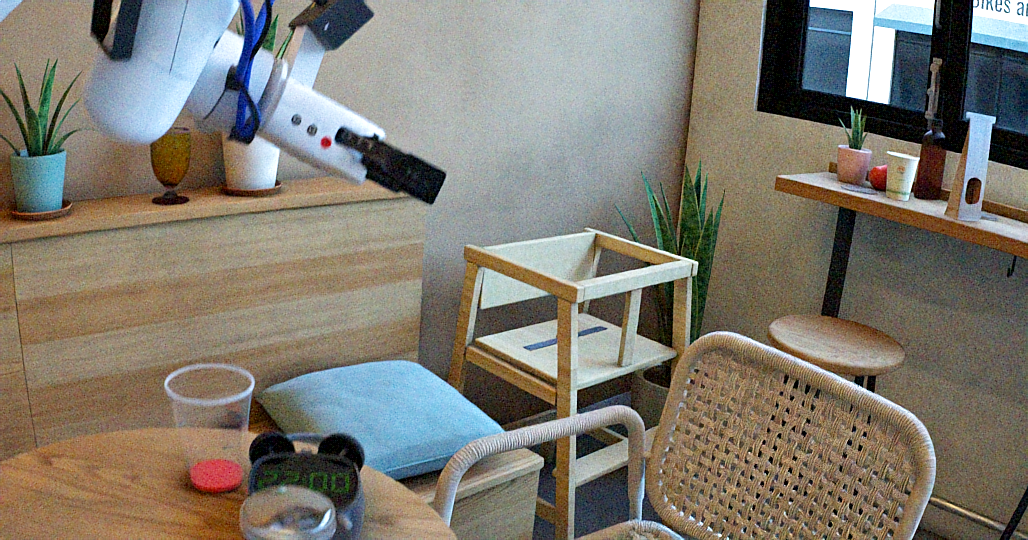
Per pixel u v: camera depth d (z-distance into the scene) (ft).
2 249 3.975
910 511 3.135
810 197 6.412
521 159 7.120
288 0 5.304
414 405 4.950
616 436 7.308
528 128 7.081
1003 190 6.070
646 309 8.907
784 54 7.848
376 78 5.949
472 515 5.036
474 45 6.463
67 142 4.540
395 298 5.962
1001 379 6.243
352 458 2.844
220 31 1.691
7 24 4.063
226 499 2.697
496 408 7.720
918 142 6.713
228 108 1.967
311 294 5.475
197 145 5.156
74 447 2.862
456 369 6.705
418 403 4.983
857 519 3.424
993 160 6.162
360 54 5.803
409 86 6.162
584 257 7.158
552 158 7.366
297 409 4.951
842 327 5.959
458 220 6.828
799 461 3.770
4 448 4.201
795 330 5.824
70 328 4.370
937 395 6.763
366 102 5.949
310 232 5.349
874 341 5.687
